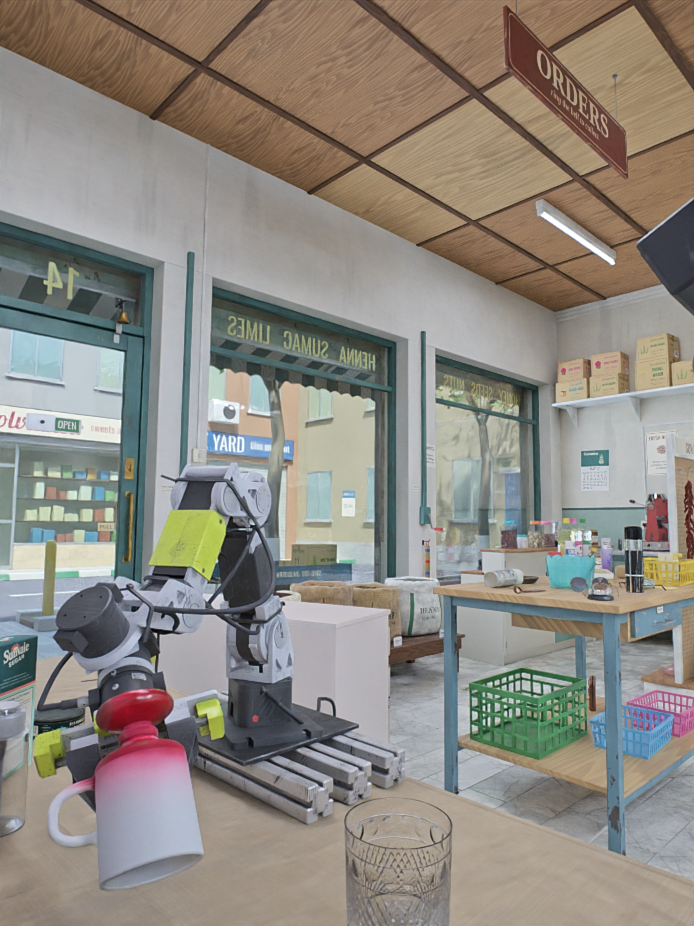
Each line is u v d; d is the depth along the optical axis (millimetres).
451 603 2437
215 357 5973
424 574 4977
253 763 754
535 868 596
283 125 3635
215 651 2222
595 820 2178
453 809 721
